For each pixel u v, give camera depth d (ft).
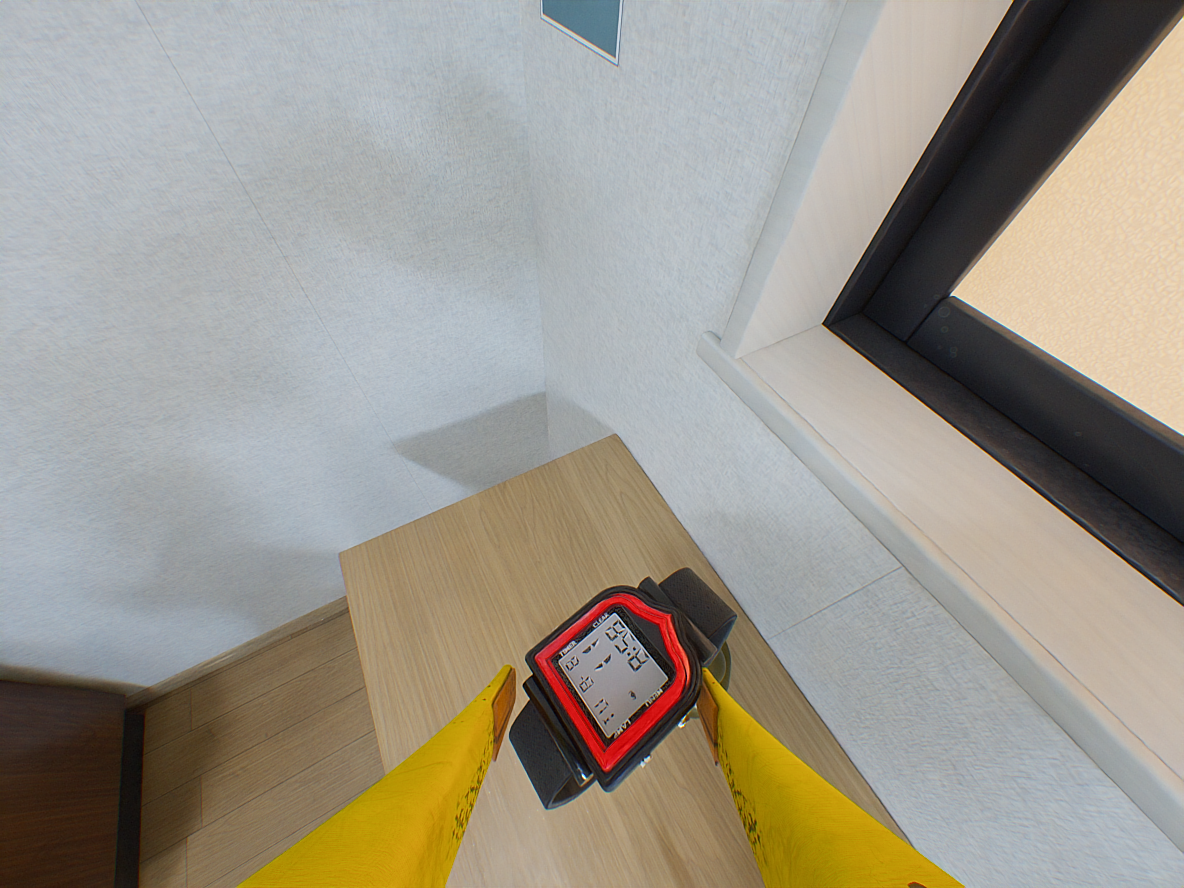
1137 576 0.827
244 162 1.414
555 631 0.445
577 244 1.754
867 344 1.183
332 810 3.059
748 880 1.214
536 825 1.264
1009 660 0.771
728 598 1.676
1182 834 0.638
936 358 1.116
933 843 1.197
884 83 0.696
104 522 2.105
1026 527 0.880
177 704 3.389
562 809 1.288
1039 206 0.879
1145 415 0.851
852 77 0.659
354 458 2.616
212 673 3.522
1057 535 0.872
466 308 2.237
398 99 1.491
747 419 1.222
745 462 1.305
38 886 2.242
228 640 3.358
